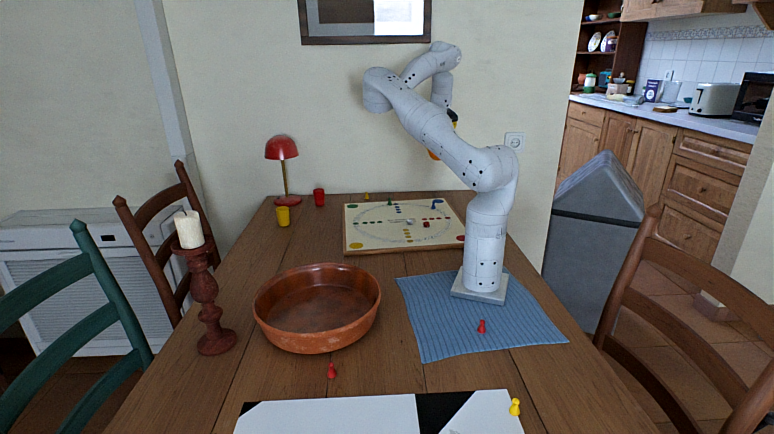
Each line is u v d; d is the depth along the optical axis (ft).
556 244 5.984
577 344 2.514
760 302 2.126
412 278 3.277
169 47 4.444
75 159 4.969
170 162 5.044
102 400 2.850
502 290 2.997
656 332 6.306
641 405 5.020
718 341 6.078
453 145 2.738
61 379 5.589
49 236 4.660
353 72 4.712
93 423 4.908
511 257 3.582
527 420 2.006
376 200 5.011
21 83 4.581
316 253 3.720
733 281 2.308
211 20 4.417
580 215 5.639
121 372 3.031
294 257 3.654
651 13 9.658
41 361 2.421
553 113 5.021
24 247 4.702
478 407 2.081
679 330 2.630
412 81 3.706
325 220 4.445
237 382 2.273
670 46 10.362
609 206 5.426
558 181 13.551
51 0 4.260
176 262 4.882
